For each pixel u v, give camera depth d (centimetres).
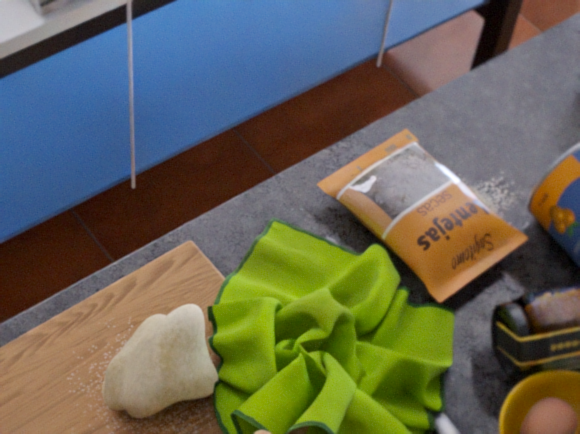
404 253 106.5
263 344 97.4
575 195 103.8
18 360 100.7
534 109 121.4
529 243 111.2
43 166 199.1
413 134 118.9
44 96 208.5
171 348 94.6
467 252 106.2
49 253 217.6
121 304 104.2
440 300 104.3
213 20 220.4
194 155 231.7
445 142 118.4
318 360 97.3
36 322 105.3
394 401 100.2
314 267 108.2
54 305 106.4
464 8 223.9
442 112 120.8
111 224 221.6
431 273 105.0
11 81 210.6
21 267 215.7
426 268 105.2
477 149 117.9
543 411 95.4
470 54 249.7
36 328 102.6
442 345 103.6
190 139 203.0
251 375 97.9
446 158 117.2
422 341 103.9
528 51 126.4
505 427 96.9
